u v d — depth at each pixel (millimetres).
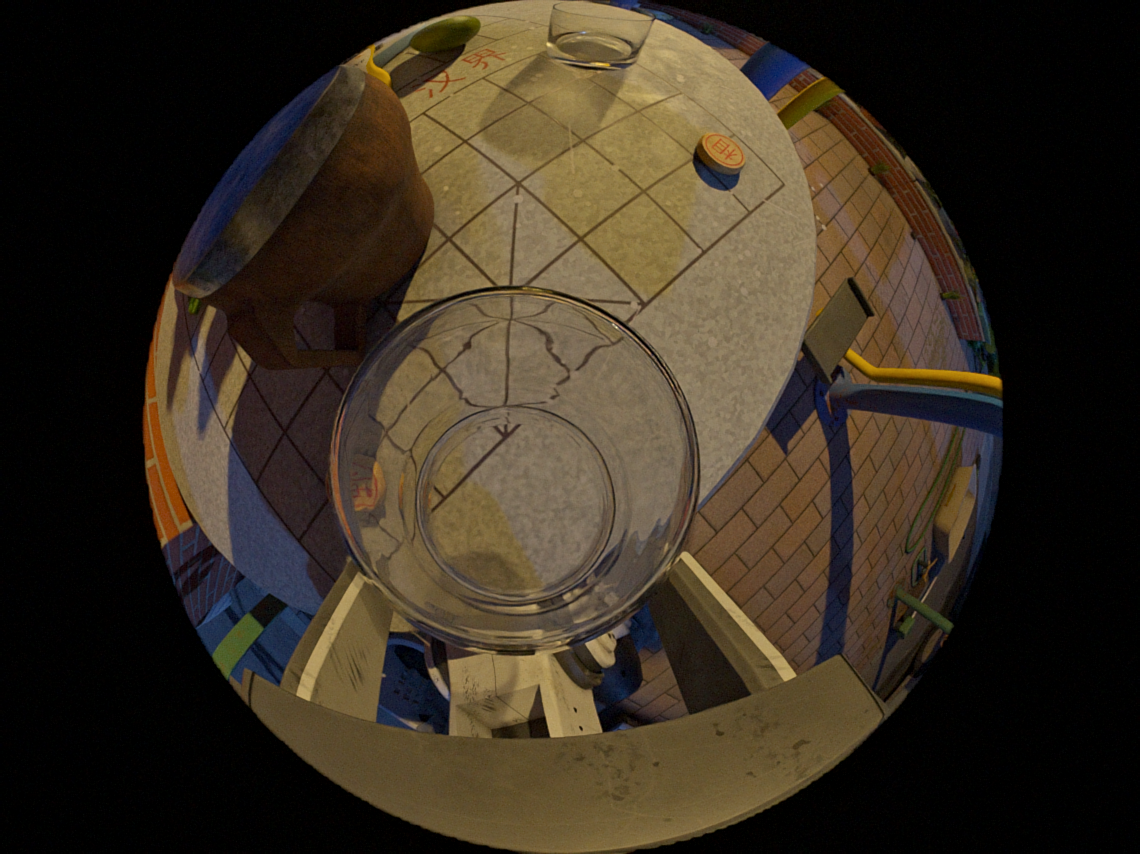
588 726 263
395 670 912
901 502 1125
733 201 236
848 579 1129
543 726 266
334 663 50
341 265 129
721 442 253
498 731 271
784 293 247
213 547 419
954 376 452
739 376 250
